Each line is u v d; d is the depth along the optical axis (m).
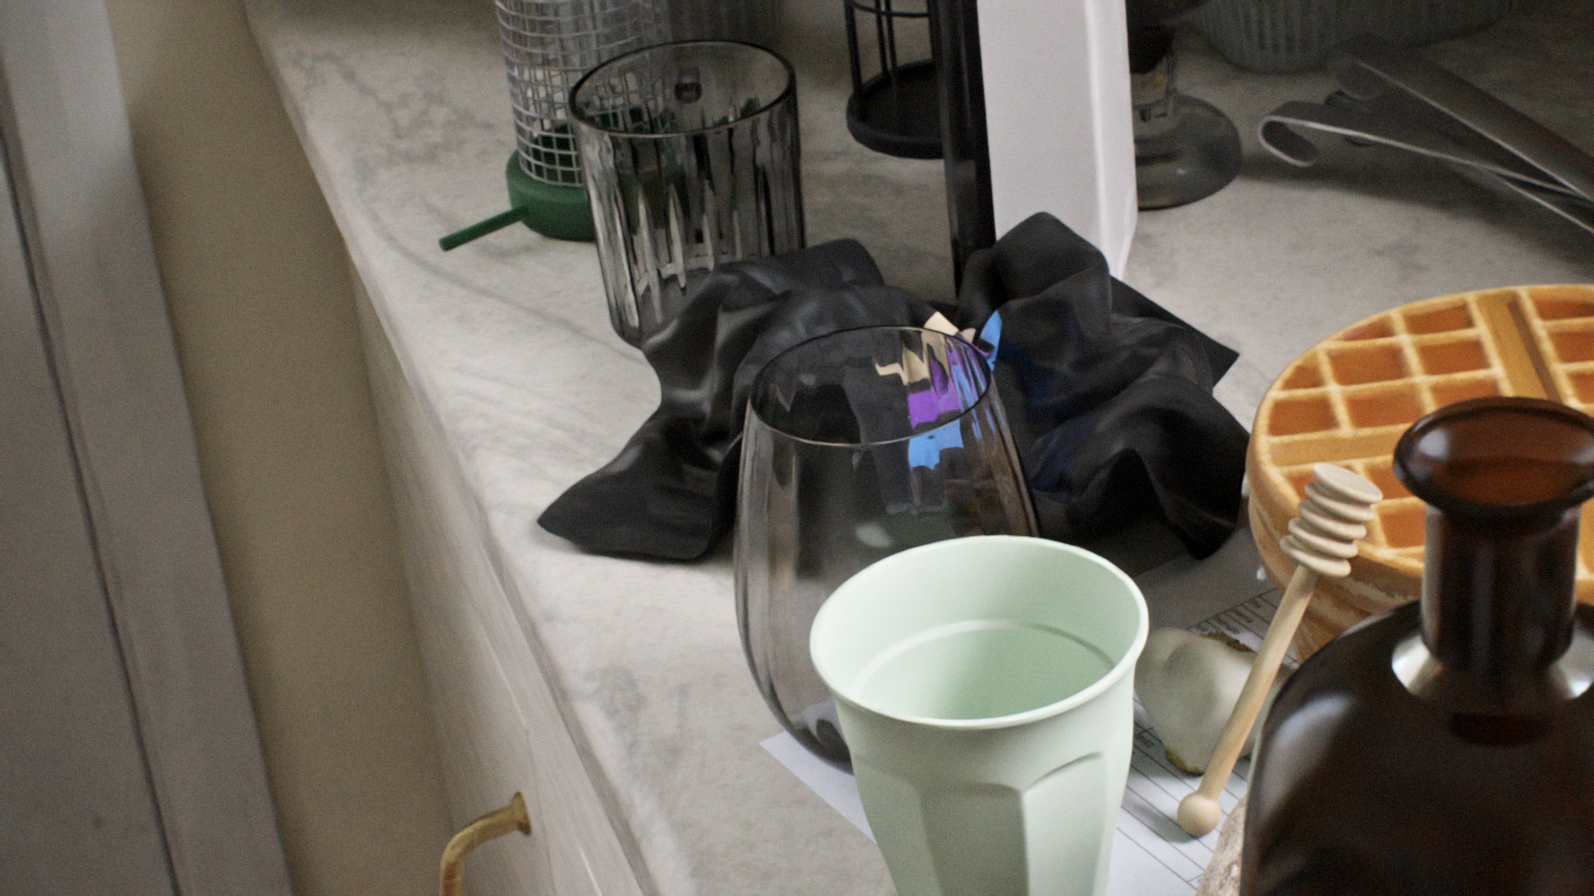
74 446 1.757
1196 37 1.483
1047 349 1.203
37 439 1.744
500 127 1.476
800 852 1.033
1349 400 1.073
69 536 1.773
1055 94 1.239
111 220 1.687
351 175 1.454
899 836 0.963
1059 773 0.942
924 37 1.510
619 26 1.344
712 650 1.128
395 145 1.472
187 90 1.684
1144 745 1.060
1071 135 1.246
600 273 1.355
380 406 1.744
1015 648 1.001
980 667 1.005
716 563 1.171
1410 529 1.009
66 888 1.864
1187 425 1.149
